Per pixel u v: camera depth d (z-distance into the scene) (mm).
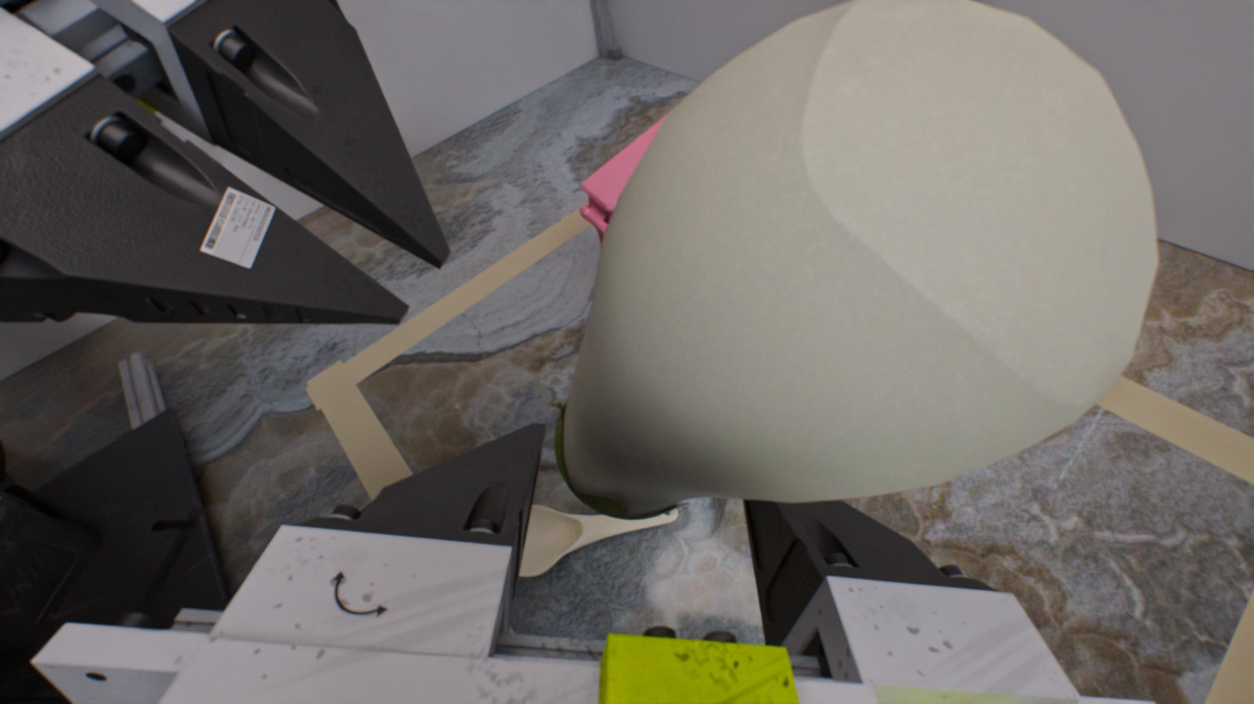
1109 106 54
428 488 116
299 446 458
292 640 79
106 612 351
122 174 91
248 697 71
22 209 82
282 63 109
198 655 74
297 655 76
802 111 54
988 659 95
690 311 63
